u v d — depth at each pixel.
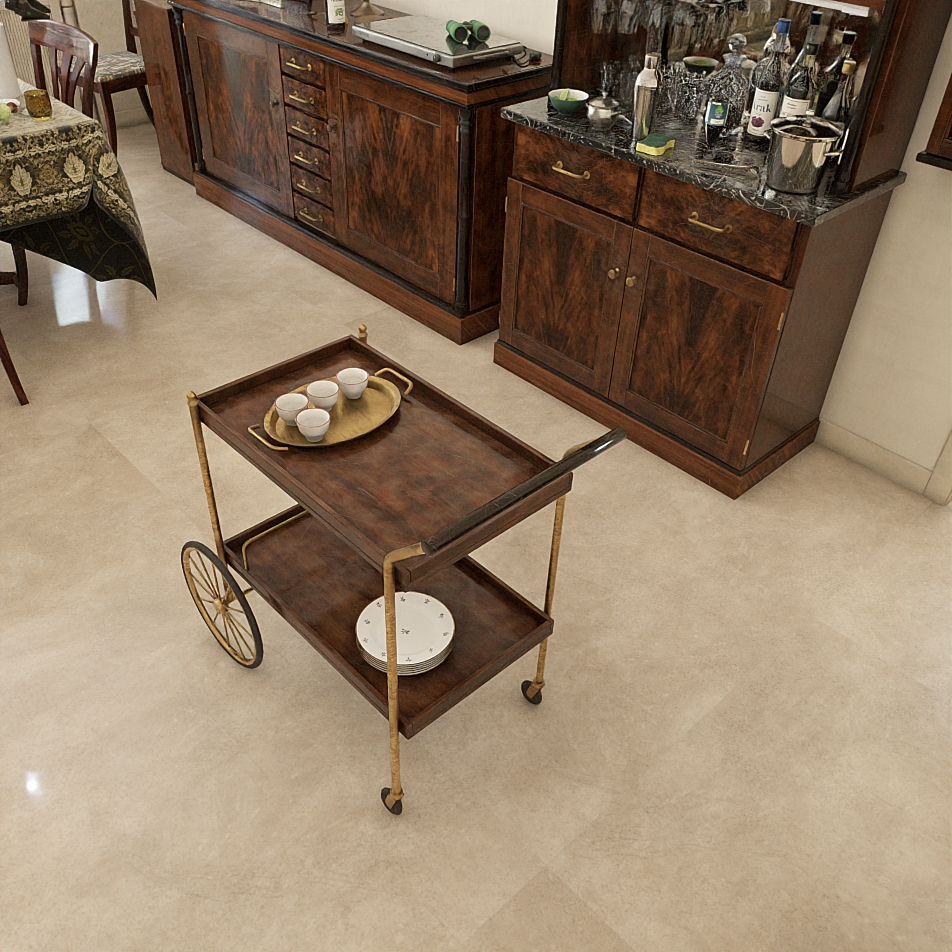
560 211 2.839
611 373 2.970
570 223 2.831
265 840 1.863
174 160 4.688
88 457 2.845
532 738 2.081
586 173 2.698
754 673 2.255
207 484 1.925
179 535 2.577
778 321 2.427
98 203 3.122
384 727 2.090
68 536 2.558
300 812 1.915
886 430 2.851
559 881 1.816
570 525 2.671
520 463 1.744
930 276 2.556
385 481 1.686
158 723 2.077
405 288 3.591
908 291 2.619
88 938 1.697
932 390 2.688
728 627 2.373
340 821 1.902
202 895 1.768
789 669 2.269
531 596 2.437
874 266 2.662
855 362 2.833
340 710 2.123
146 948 1.687
